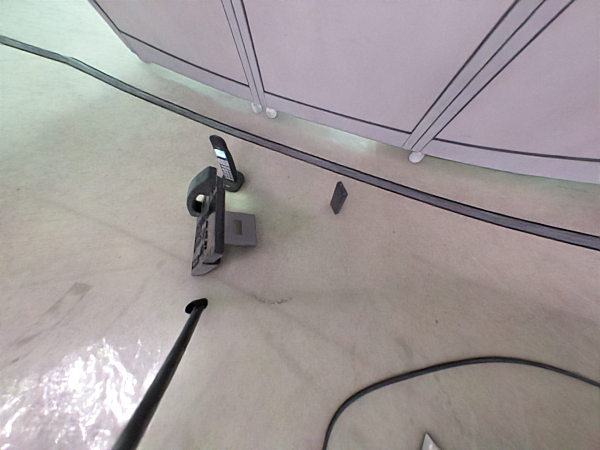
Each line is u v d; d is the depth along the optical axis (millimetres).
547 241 441
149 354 350
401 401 319
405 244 437
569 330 371
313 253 428
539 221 463
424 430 308
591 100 356
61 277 414
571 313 382
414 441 303
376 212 477
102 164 548
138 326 369
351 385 325
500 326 367
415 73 381
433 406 318
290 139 604
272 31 430
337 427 306
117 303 388
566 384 340
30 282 412
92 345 361
